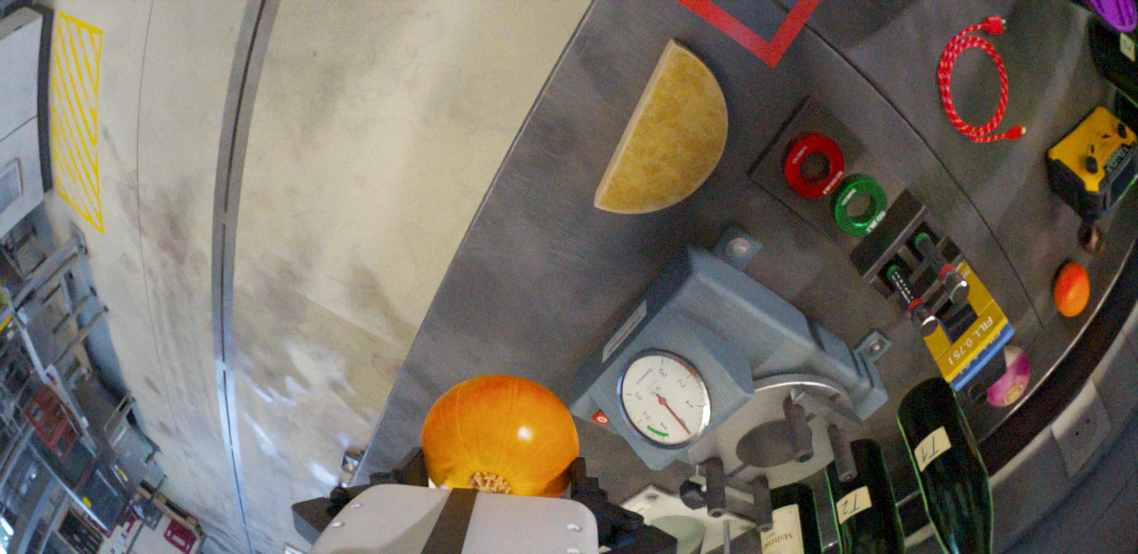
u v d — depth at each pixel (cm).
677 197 35.4
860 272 34.4
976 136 28.2
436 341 52.1
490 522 15.7
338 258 165.4
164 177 157.1
